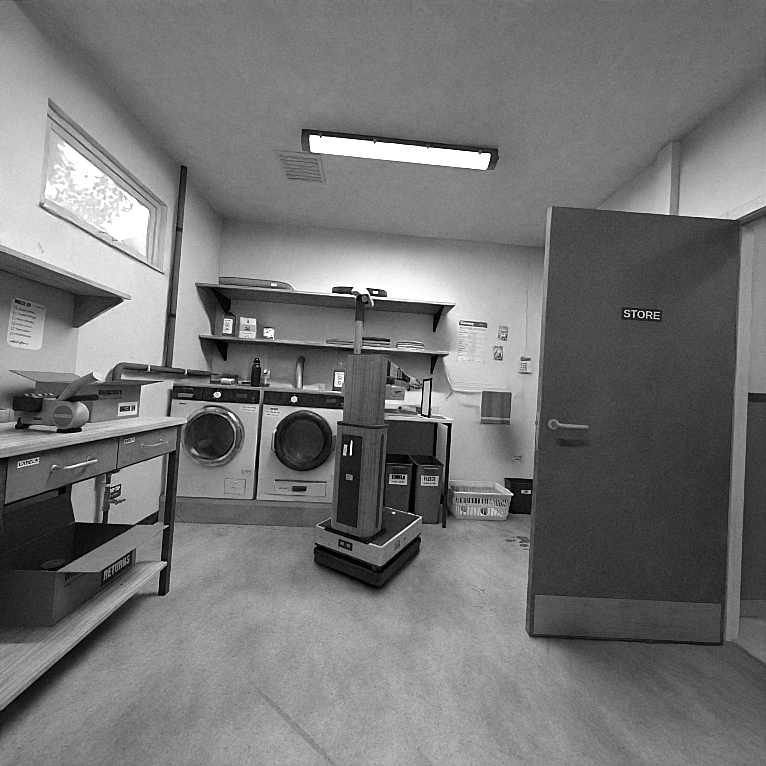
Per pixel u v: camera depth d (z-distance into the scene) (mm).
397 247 3355
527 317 3404
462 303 3383
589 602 1547
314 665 1312
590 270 1581
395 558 1971
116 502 1914
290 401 2575
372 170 2399
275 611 1608
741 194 1613
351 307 3266
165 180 2357
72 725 1034
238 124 2047
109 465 1251
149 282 2258
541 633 1539
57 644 1127
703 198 1802
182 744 1000
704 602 1560
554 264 1577
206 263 3000
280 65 1650
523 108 1808
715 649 1538
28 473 950
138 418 1590
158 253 2394
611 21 1370
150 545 2157
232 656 1330
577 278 1579
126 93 1872
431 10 1372
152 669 1249
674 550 1562
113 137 1880
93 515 1910
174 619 1513
